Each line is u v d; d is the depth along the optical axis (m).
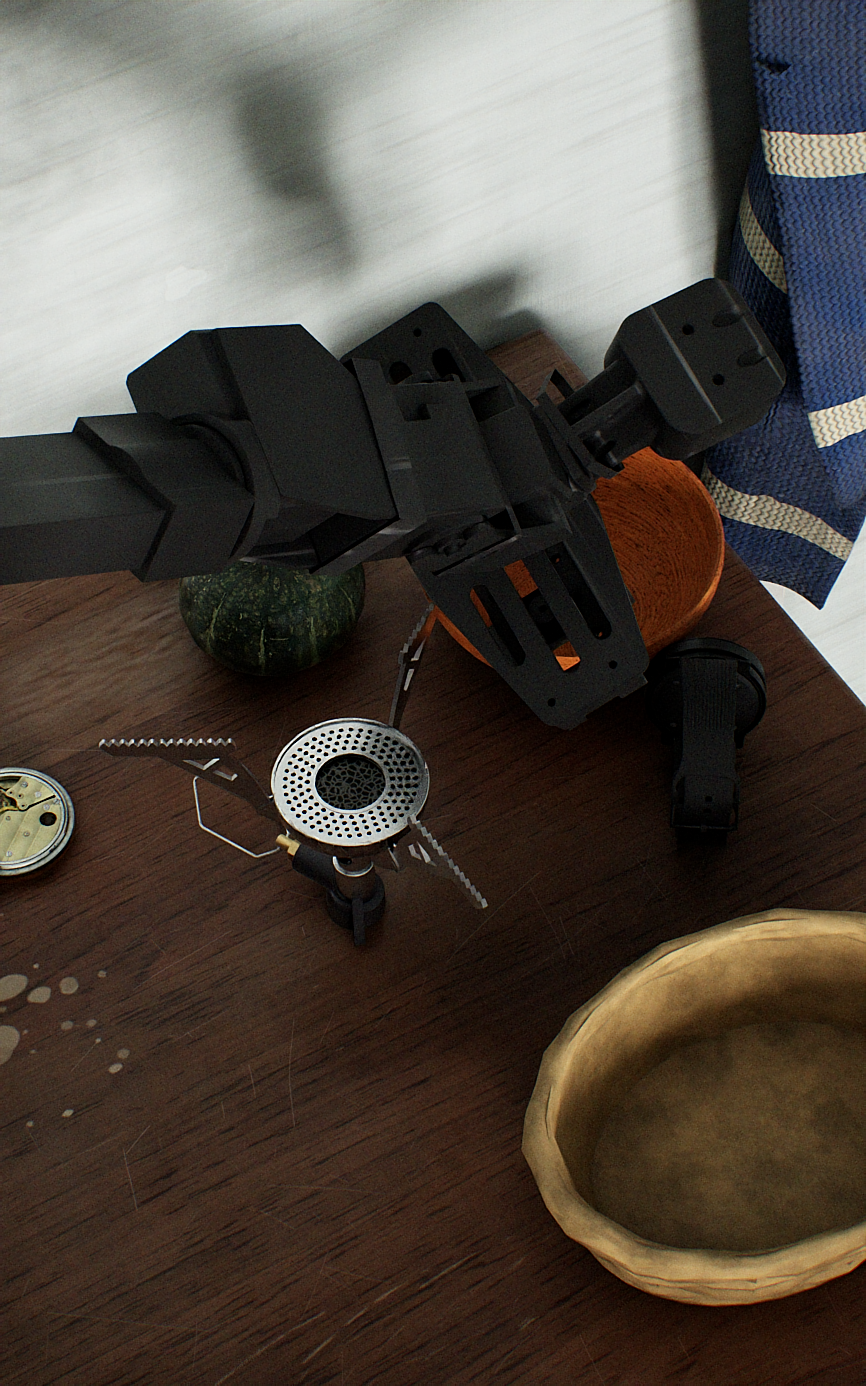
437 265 1.476
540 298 1.528
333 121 1.382
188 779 1.368
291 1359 1.212
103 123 1.317
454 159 1.436
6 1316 1.224
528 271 1.511
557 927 1.322
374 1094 1.277
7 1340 1.218
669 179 1.519
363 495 1.066
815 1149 1.251
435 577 1.224
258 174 1.380
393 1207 1.248
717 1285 1.190
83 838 1.351
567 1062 1.226
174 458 1.022
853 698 1.388
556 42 1.420
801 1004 1.281
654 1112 1.262
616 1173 1.246
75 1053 1.290
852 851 1.342
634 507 1.416
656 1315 1.220
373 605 1.421
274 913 1.328
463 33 1.387
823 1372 1.206
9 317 1.361
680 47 1.463
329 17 1.342
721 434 1.191
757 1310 1.221
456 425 1.118
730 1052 1.277
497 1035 1.292
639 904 1.328
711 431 1.179
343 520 1.088
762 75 1.362
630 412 1.187
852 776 1.364
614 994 1.242
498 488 1.135
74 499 0.986
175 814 1.357
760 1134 1.255
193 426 1.040
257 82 1.345
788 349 1.541
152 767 1.372
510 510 1.137
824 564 1.635
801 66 1.350
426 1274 1.231
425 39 1.378
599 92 1.455
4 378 1.383
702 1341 1.214
